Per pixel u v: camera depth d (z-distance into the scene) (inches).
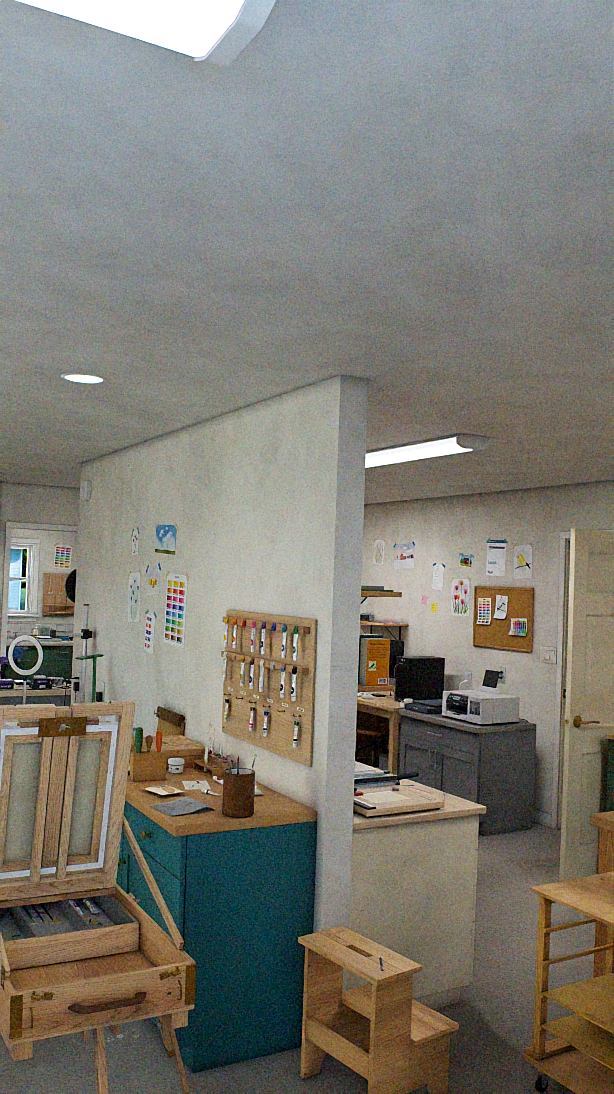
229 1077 117.58
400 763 268.97
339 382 129.00
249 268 85.57
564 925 118.35
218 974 120.25
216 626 161.87
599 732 200.66
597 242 75.44
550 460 206.05
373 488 282.60
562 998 114.96
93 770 92.52
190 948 118.34
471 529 287.00
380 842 134.35
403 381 131.38
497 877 205.21
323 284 89.47
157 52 49.96
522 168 62.56
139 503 201.71
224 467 162.34
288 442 141.55
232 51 45.22
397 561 321.32
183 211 72.48
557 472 226.72
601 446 183.04
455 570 292.93
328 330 106.01
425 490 282.68
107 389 144.70
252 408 153.50
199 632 168.45
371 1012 108.27
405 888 136.49
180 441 181.83
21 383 142.08
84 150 62.23
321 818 127.22
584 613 198.45
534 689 258.95
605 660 202.07
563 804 195.78
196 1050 118.48
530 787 247.90
